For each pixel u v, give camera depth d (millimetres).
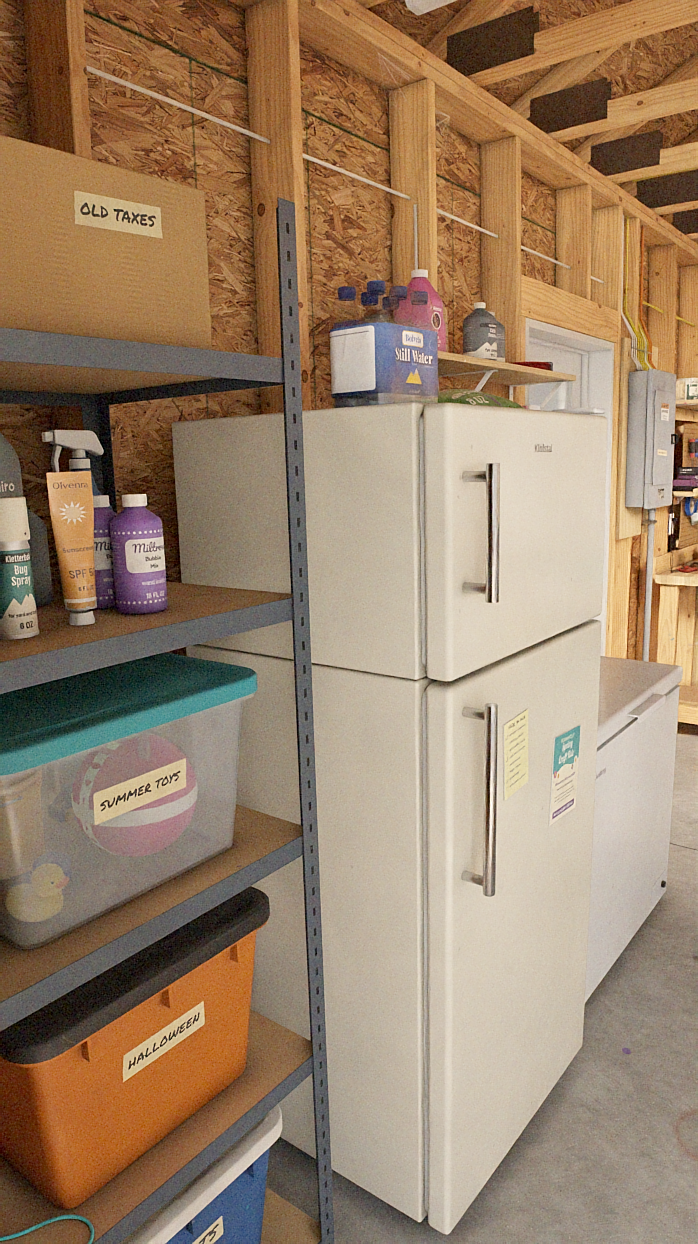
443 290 2706
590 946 2206
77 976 988
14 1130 1111
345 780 1492
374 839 1473
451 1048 1459
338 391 1439
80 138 1446
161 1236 1167
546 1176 1720
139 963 1156
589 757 1860
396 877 1457
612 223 3540
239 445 1508
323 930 1598
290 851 1294
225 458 1536
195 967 1172
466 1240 1577
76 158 985
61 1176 1073
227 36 1864
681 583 4239
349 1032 1605
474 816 1430
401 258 2439
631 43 2925
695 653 4685
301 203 1923
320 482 1406
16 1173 1159
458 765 1364
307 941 1400
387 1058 1552
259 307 2026
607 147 3406
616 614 4094
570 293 3176
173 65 1754
